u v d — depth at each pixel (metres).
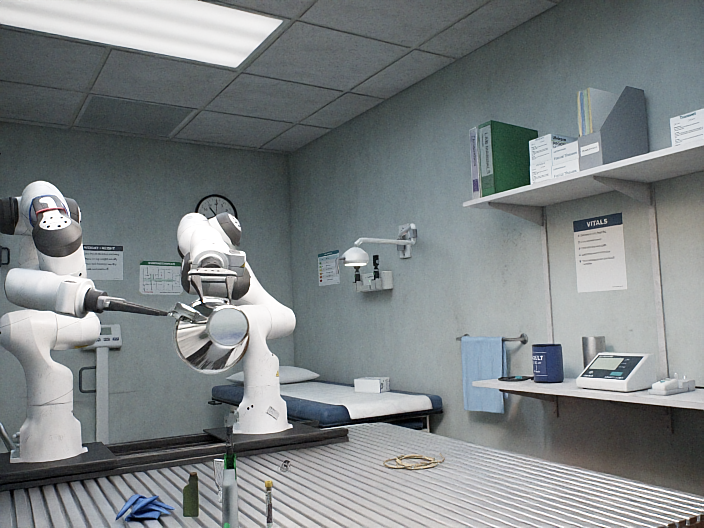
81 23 2.564
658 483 2.157
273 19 2.588
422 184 3.298
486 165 2.453
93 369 3.852
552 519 1.154
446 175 3.133
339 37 2.768
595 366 2.120
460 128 3.049
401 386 3.432
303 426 2.001
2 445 3.568
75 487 1.517
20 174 3.742
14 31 2.609
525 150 2.542
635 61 2.253
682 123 1.886
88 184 3.935
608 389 2.008
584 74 2.439
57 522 1.245
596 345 2.247
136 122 3.824
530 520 1.153
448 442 1.897
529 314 2.660
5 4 2.395
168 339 4.104
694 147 1.730
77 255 1.424
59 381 1.649
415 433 2.064
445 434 3.113
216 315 1.264
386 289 3.531
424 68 3.146
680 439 2.093
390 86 3.372
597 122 2.093
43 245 1.368
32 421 1.625
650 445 2.184
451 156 3.103
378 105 3.662
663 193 2.155
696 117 1.851
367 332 3.729
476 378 2.810
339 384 3.788
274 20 2.597
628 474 2.254
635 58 2.253
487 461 1.631
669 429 2.113
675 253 2.116
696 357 2.051
